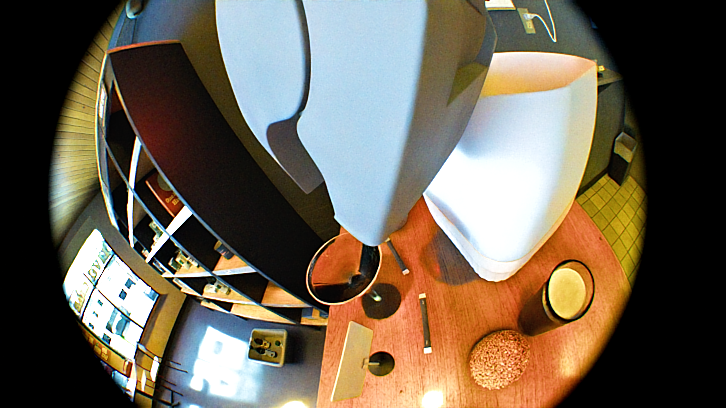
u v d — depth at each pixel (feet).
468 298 0.738
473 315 0.650
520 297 0.546
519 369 0.227
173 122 1.203
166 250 3.328
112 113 0.828
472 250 0.659
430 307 0.823
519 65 0.525
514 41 0.996
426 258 1.088
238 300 3.026
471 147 0.343
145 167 1.331
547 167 0.222
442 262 1.002
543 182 0.247
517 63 0.529
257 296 2.730
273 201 2.437
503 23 0.900
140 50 0.588
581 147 0.211
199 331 5.058
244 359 3.457
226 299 3.200
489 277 0.645
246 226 1.856
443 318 0.733
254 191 2.158
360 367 0.543
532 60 0.418
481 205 0.433
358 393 0.456
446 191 0.656
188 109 1.400
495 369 0.292
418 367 0.578
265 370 3.031
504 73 0.670
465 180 0.454
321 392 0.615
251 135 2.118
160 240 1.955
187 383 2.436
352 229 0.198
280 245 2.250
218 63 1.492
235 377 2.880
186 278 3.606
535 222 0.329
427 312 0.809
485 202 0.408
